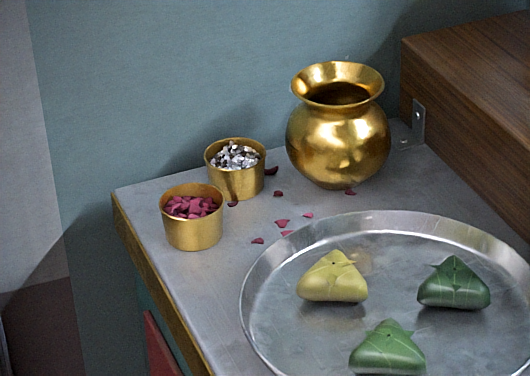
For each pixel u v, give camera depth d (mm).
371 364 880
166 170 1163
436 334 932
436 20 1198
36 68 1055
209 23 1099
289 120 1090
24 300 1176
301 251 1025
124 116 1114
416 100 1156
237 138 1119
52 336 1212
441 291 941
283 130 1193
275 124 1185
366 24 1167
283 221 1064
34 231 1140
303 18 1135
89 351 1240
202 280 1002
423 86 1136
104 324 1230
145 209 1092
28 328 1195
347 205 1084
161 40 1088
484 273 992
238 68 1136
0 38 1027
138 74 1097
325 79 1100
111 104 1102
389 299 969
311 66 1098
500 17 1184
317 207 1083
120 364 1266
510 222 1041
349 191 1099
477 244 1013
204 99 1138
